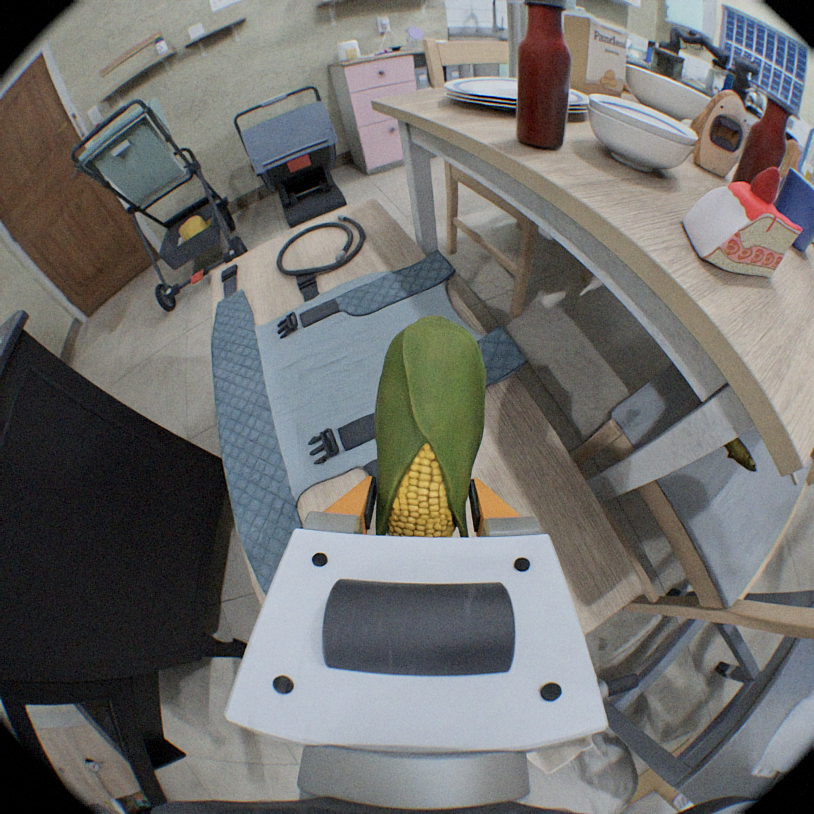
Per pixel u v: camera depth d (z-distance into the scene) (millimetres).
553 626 80
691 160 270
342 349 516
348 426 448
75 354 1453
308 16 812
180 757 303
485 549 114
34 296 1071
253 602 738
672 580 628
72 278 1312
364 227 682
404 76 1166
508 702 58
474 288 1150
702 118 193
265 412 482
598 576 328
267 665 66
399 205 1481
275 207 1688
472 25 1108
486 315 1087
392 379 164
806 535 515
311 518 134
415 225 717
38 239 895
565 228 293
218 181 1523
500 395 456
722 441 194
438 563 108
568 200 219
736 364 137
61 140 558
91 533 323
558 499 381
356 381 487
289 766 465
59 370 280
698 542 315
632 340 981
